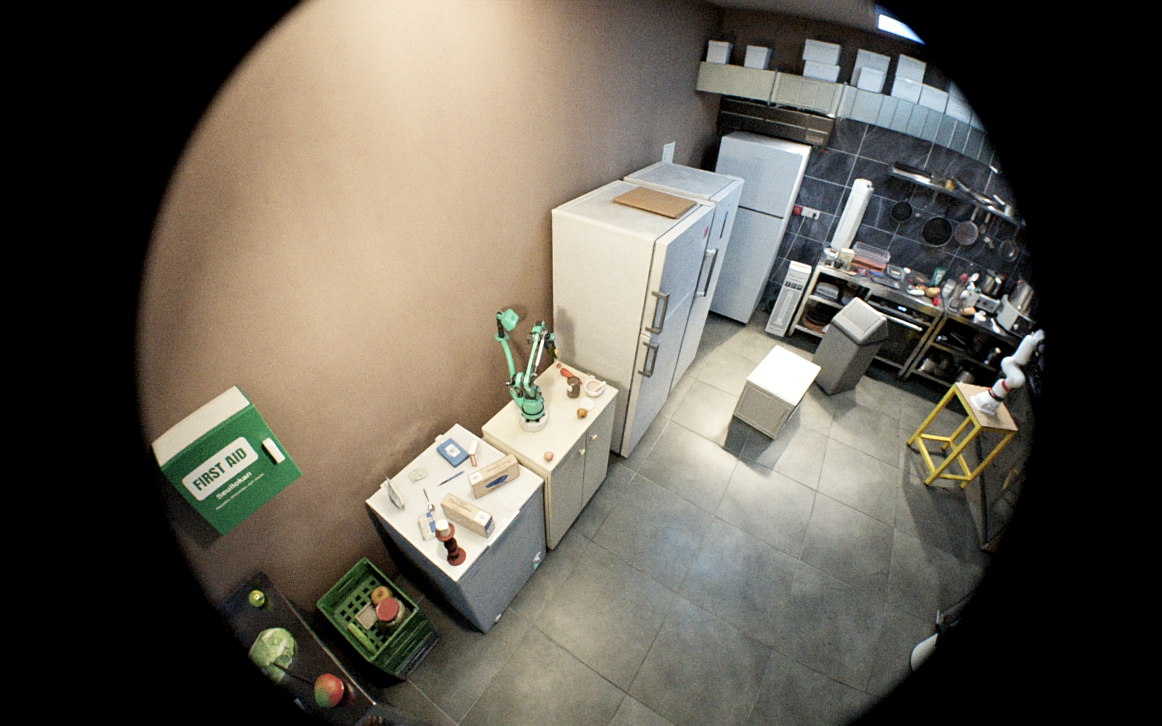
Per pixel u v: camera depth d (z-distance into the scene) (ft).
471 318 6.261
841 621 6.799
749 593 7.267
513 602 7.010
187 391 3.140
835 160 11.636
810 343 13.573
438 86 4.182
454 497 5.188
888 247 12.041
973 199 9.378
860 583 7.356
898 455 9.911
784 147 10.785
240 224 3.091
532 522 6.270
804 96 8.942
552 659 6.315
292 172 3.302
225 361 3.391
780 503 8.805
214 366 3.310
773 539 8.134
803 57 8.565
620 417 8.706
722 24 9.861
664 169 9.099
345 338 4.491
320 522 5.103
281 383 3.986
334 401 4.668
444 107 4.369
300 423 4.355
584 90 6.343
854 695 5.716
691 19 8.341
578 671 6.190
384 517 5.281
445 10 3.808
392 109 3.861
